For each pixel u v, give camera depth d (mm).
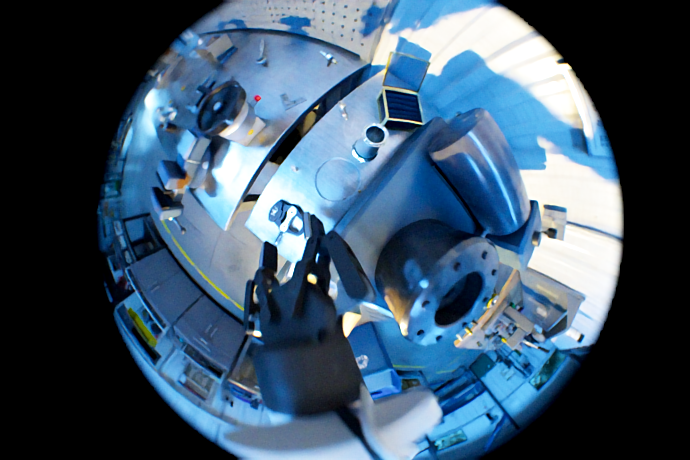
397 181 231
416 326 151
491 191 151
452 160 157
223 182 285
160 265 631
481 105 224
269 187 315
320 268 117
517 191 134
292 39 199
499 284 566
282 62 230
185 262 1014
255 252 1186
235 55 160
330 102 708
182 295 752
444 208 255
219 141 255
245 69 204
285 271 683
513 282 621
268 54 204
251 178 303
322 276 117
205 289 1134
